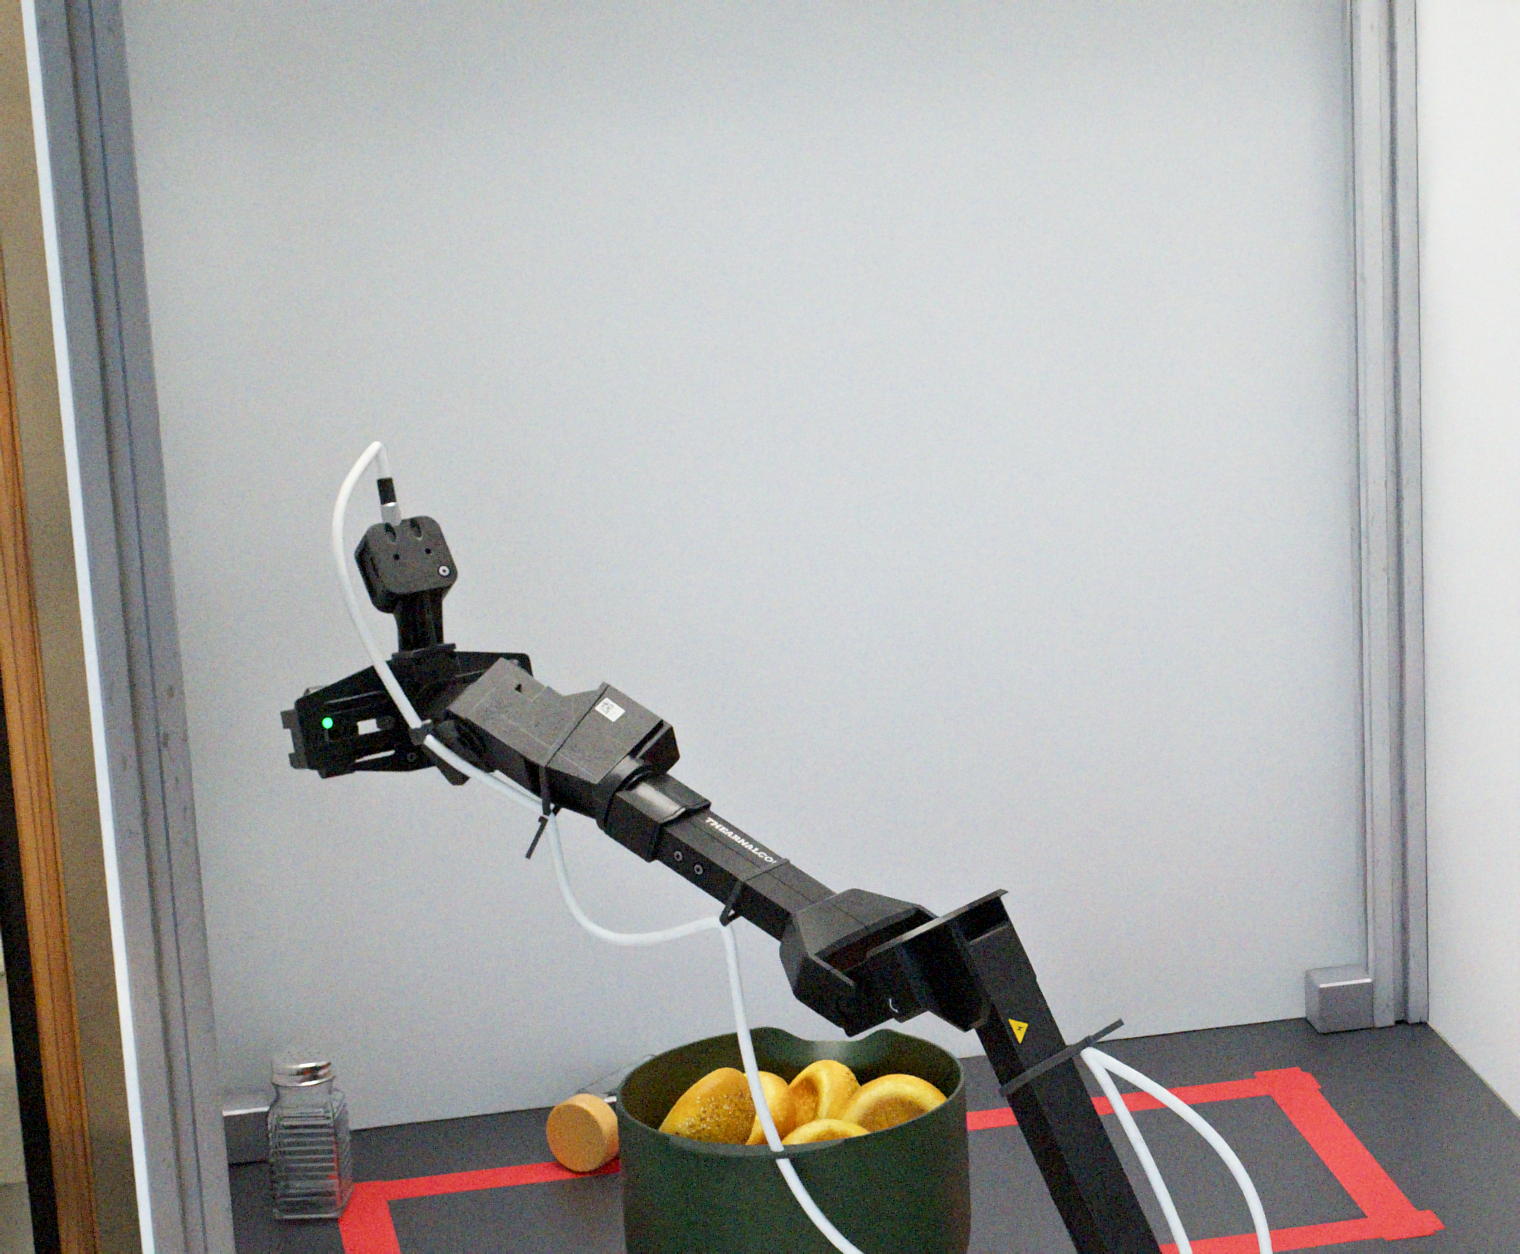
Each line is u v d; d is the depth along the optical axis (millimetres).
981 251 2865
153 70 2680
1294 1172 2790
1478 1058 2955
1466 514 2868
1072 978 3012
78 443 2139
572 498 2824
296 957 2844
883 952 2310
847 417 2865
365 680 2537
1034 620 2939
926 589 2911
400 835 2845
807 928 2356
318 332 2749
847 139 2820
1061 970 3008
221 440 2748
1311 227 2929
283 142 2714
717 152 2796
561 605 2839
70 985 2968
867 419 2870
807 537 2877
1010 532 2919
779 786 2914
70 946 2927
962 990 2321
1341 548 2993
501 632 2832
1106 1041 3161
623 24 2758
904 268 2852
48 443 2839
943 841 2959
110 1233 2982
